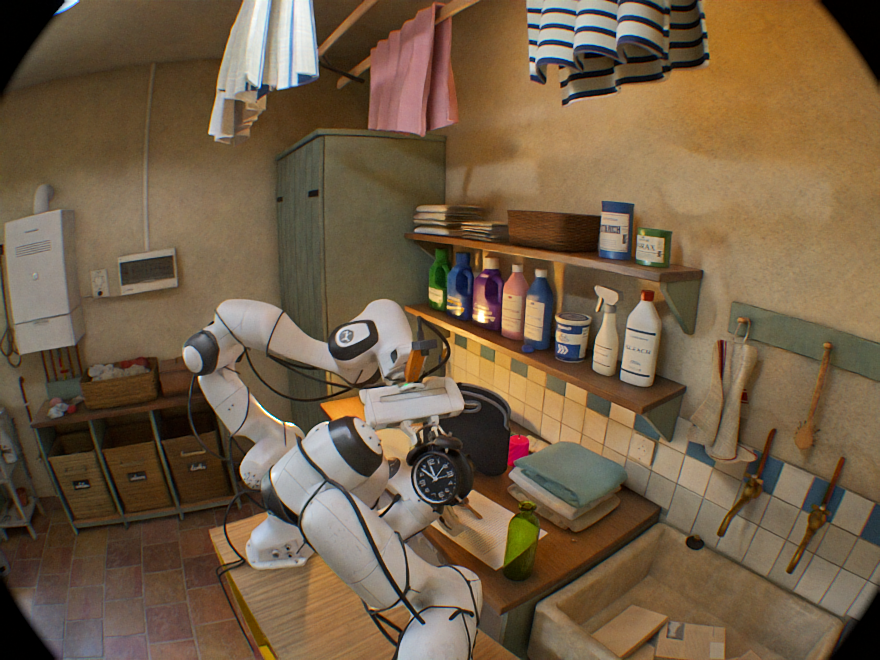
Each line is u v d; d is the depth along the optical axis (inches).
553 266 59.71
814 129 26.06
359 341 35.47
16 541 62.06
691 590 41.16
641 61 19.03
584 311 56.08
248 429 42.37
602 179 49.86
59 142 64.26
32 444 73.85
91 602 56.23
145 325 87.61
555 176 56.42
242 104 34.90
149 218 82.46
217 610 65.19
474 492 52.78
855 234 25.01
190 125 81.60
